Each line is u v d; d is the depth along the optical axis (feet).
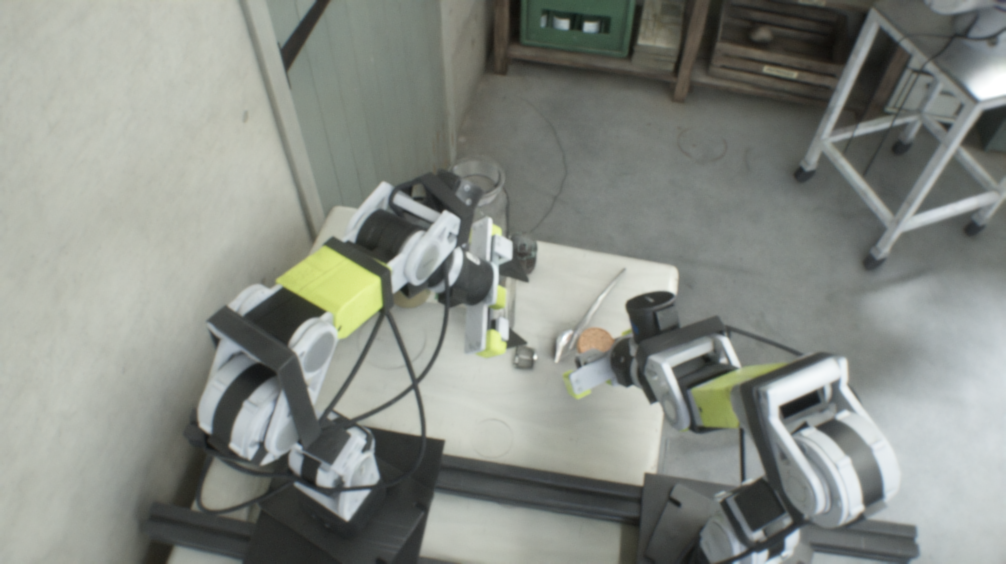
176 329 3.329
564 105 8.788
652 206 7.830
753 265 7.360
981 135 8.440
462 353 3.502
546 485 3.003
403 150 6.384
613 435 3.249
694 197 7.906
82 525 2.843
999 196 7.033
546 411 3.321
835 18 8.565
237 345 1.849
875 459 1.759
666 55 8.468
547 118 8.652
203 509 2.249
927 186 6.293
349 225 2.262
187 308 3.394
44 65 2.237
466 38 7.903
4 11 2.035
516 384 3.403
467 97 8.521
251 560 2.778
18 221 2.257
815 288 7.188
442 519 3.030
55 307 2.500
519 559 2.932
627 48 8.626
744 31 9.052
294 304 1.962
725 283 7.229
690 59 8.290
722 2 8.641
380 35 5.258
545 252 3.859
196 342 3.530
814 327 6.918
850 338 6.842
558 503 2.941
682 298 7.126
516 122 8.612
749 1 8.734
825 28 8.706
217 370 1.951
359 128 5.207
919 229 7.638
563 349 3.507
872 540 2.822
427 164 7.286
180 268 3.273
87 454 2.811
